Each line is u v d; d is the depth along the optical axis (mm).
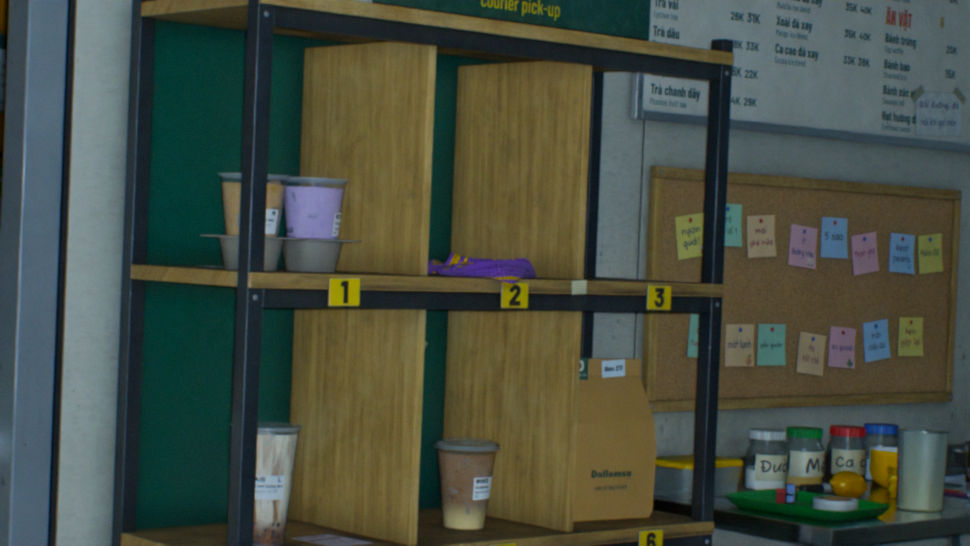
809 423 3764
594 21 2901
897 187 3886
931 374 3988
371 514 2788
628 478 3088
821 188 3735
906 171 3930
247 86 2529
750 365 3623
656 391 3471
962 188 4053
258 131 2521
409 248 2737
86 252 2739
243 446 2524
